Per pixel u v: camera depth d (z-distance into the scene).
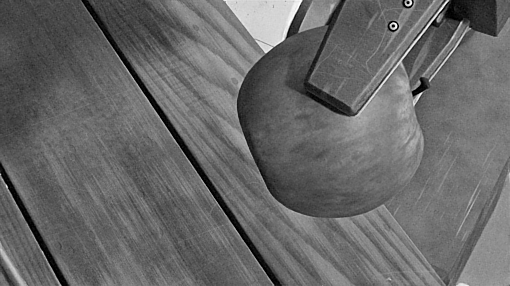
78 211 0.811
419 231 1.477
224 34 0.917
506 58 1.661
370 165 0.410
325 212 0.425
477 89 1.624
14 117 0.861
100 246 0.794
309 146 0.406
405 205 1.501
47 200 0.816
